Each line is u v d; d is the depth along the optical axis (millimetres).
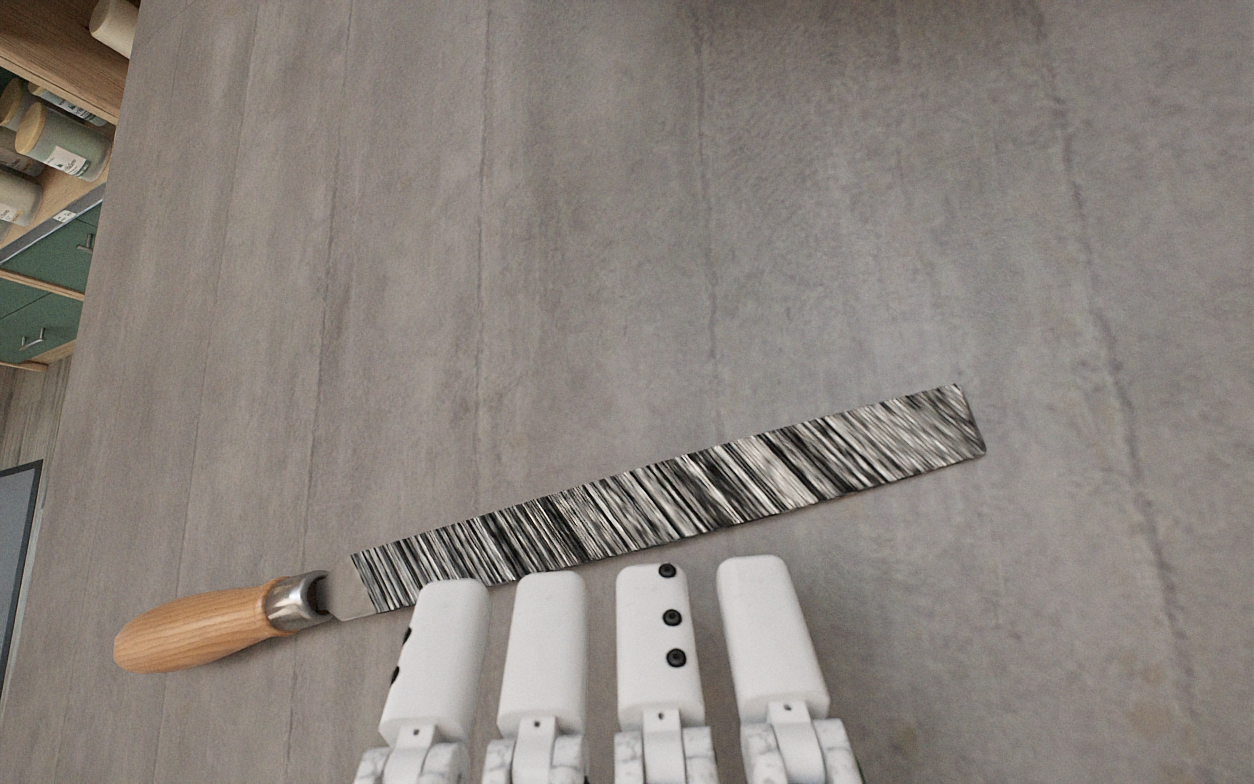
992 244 139
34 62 874
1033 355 131
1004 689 122
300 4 319
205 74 358
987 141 144
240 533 255
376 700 201
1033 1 145
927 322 143
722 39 186
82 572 313
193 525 273
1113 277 127
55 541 334
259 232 294
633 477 164
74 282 1530
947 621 129
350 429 234
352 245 256
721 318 168
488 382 205
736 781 143
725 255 171
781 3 178
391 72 267
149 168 370
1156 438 119
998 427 132
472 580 117
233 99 334
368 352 238
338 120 280
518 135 221
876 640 135
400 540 195
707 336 169
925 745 127
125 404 326
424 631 107
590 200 199
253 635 212
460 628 107
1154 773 110
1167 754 109
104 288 368
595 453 179
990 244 139
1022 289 135
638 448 173
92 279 379
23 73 887
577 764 87
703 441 164
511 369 201
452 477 204
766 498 147
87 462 334
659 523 158
